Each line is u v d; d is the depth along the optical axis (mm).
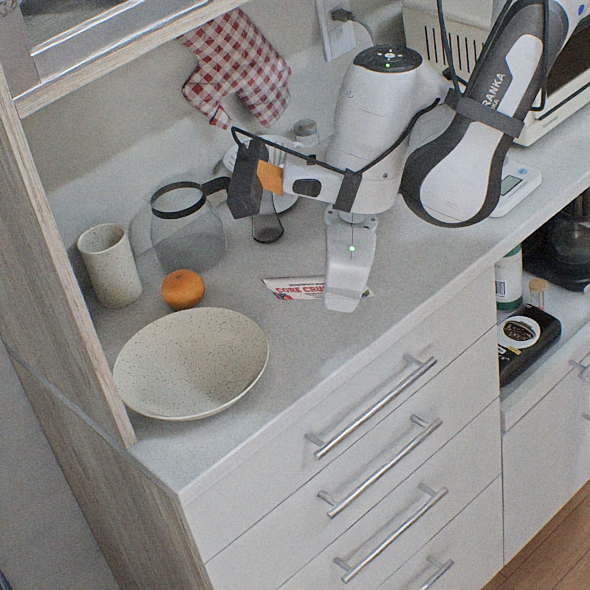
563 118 1667
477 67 916
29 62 965
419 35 1675
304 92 1698
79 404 1321
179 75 1506
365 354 1337
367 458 1455
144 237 1583
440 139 966
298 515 1392
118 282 1461
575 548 2052
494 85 924
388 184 1094
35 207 1030
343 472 1426
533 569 2032
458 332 1492
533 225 1509
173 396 1313
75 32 991
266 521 1346
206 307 1387
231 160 1609
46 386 1415
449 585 1823
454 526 1737
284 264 1507
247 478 1281
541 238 2028
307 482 1377
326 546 1474
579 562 2023
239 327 1364
